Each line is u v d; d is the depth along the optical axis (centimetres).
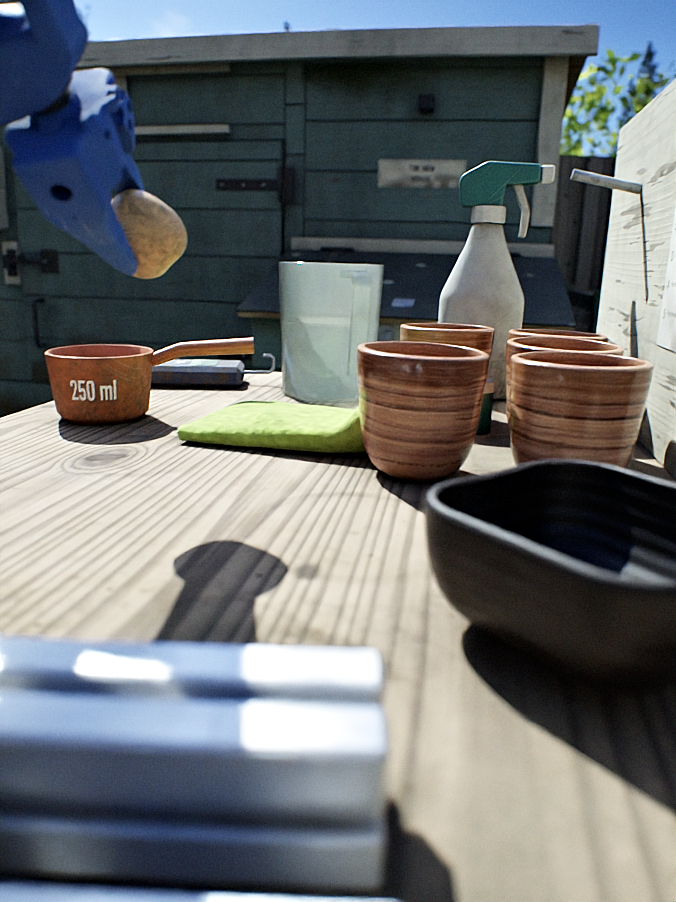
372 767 14.0
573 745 20.2
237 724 14.7
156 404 66.3
